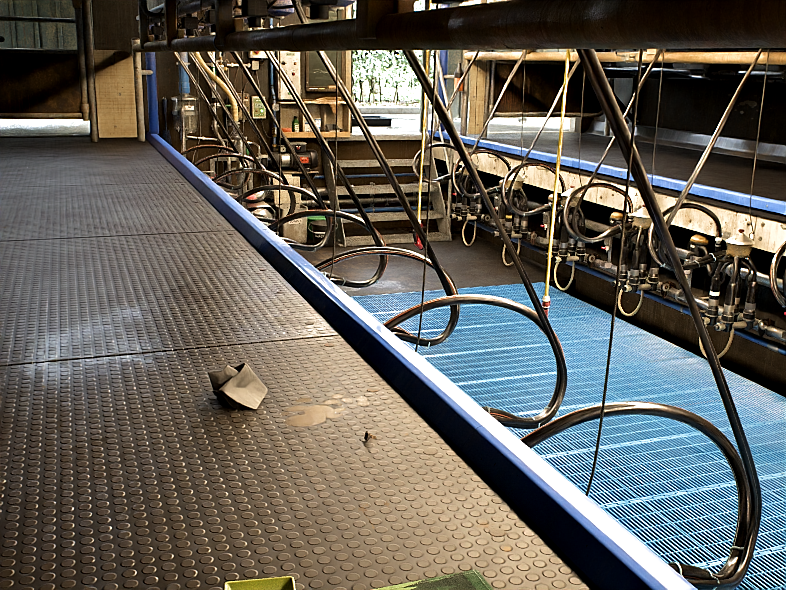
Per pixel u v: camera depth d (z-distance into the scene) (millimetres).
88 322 2182
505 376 4331
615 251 5823
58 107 6433
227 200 3795
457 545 1213
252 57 7185
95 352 1964
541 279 6286
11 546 1187
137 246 3057
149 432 1554
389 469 1434
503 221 6320
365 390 1774
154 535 1222
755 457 3498
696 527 2956
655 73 6891
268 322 2214
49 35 8053
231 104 7045
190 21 4073
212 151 7363
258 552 1185
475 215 6972
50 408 1650
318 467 1435
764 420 3863
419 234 2933
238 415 1636
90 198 4046
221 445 1509
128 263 2806
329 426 1596
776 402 4072
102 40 6844
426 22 1277
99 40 6837
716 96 6931
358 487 1371
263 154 7520
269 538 1220
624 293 5762
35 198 4013
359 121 2785
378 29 1468
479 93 7530
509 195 5460
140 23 5551
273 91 7312
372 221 8032
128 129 6610
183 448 1494
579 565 1160
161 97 7108
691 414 1709
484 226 7190
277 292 2494
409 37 1346
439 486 1380
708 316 4282
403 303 5595
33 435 1532
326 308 2288
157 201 4004
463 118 7552
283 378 1830
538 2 990
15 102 6325
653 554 1119
